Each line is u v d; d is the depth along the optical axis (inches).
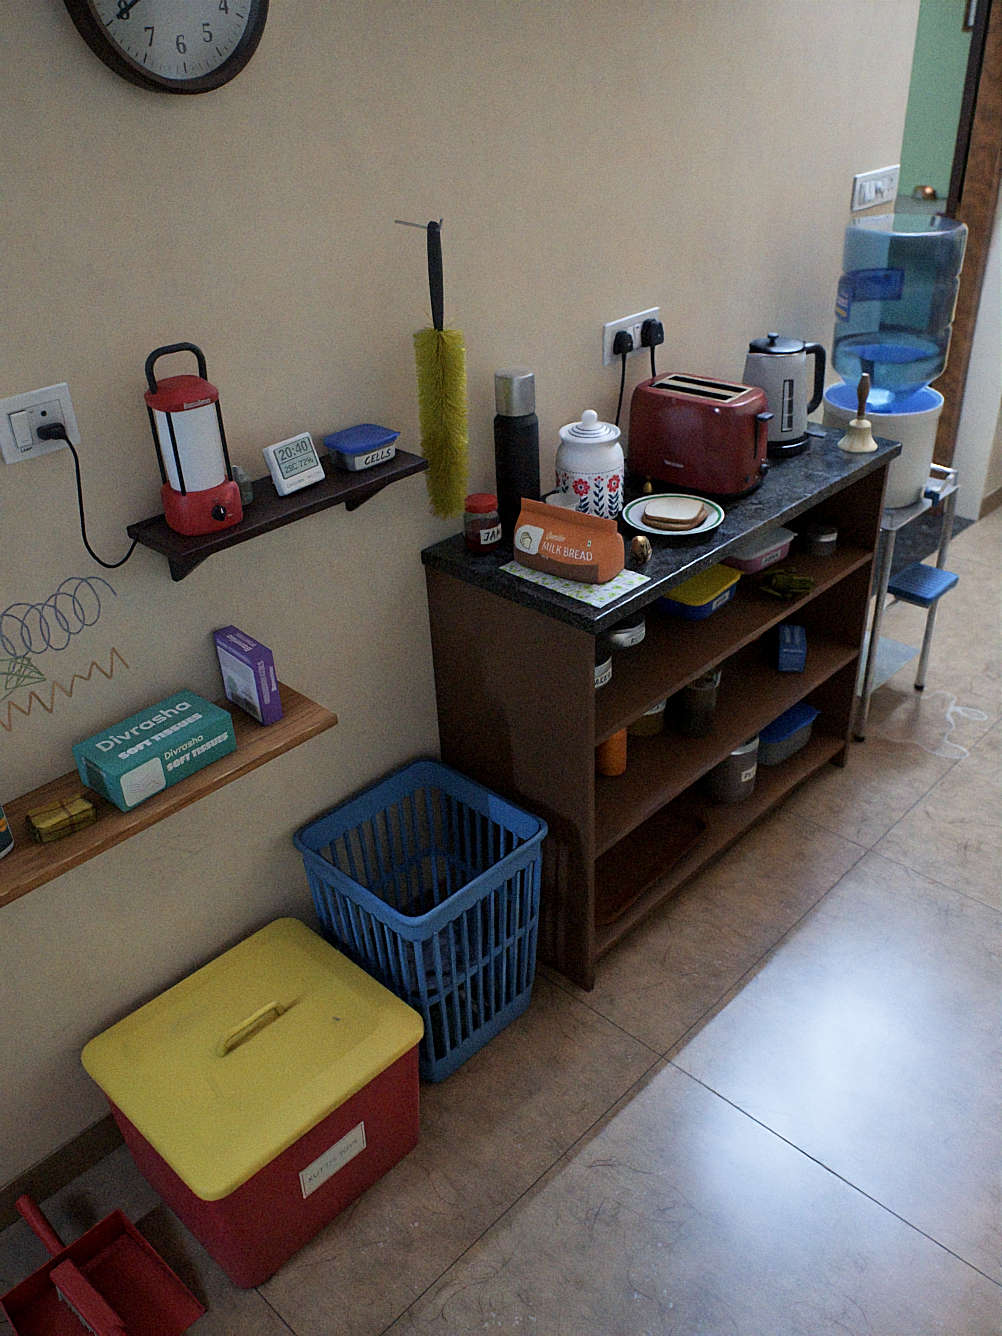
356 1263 71.28
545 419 86.61
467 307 76.80
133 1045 71.39
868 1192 74.00
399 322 72.92
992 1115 78.58
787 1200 73.77
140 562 65.01
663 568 77.16
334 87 63.68
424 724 88.43
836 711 111.50
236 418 66.43
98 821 61.98
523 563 77.68
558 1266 70.58
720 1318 67.38
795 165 99.48
